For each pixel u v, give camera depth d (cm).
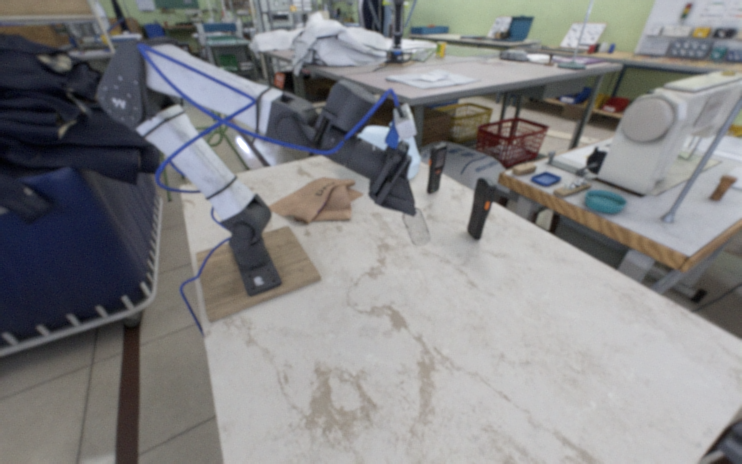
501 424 43.9
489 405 46.0
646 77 372.5
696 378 49.0
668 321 57.8
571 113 245.9
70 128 117.6
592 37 391.1
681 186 98.3
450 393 47.5
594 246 95.9
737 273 174.4
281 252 73.2
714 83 88.4
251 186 104.1
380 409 45.8
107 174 113.0
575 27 408.4
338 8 902.7
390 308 61.1
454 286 65.7
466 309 60.7
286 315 60.0
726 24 292.7
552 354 52.6
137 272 135.9
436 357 52.4
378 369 50.8
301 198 95.3
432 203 93.6
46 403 120.9
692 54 313.9
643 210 87.1
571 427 43.5
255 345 54.7
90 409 118.9
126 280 131.3
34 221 96.7
